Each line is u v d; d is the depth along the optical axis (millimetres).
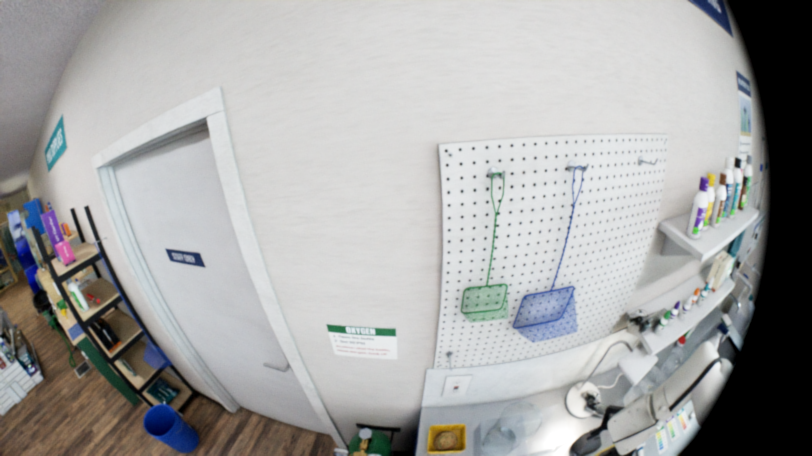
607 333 370
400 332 579
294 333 697
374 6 375
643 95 225
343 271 565
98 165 801
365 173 479
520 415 474
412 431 774
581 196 339
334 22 404
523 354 477
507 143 367
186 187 748
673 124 189
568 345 425
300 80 458
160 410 1031
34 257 2245
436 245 481
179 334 1143
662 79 178
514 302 445
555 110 331
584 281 374
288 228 571
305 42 431
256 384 1109
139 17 522
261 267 623
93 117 745
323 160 496
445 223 444
